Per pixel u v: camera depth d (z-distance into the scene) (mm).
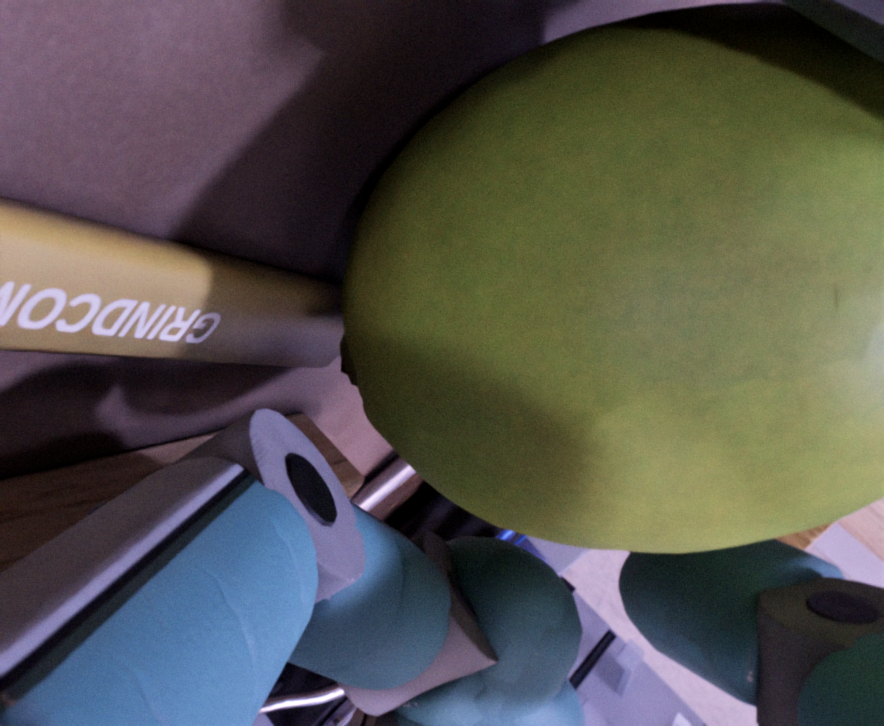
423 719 121
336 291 129
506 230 87
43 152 76
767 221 77
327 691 326
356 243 109
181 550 68
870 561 1958
